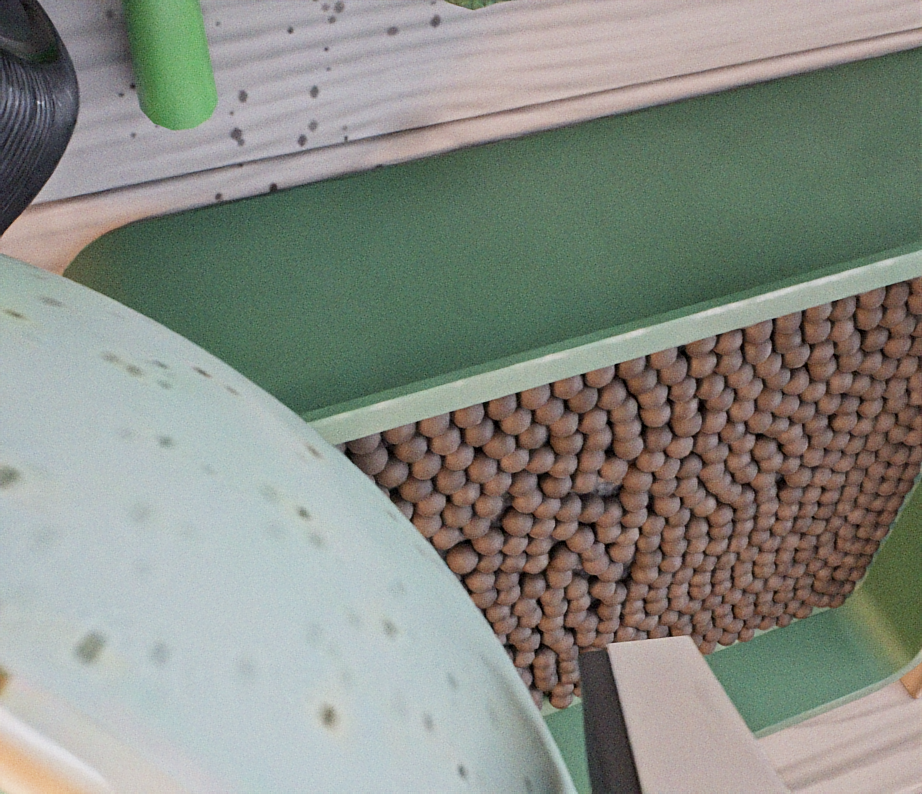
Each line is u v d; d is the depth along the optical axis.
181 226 0.350
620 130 0.389
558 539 0.479
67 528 0.058
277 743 0.058
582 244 0.357
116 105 0.325
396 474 0.402
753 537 0.549
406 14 0.340
